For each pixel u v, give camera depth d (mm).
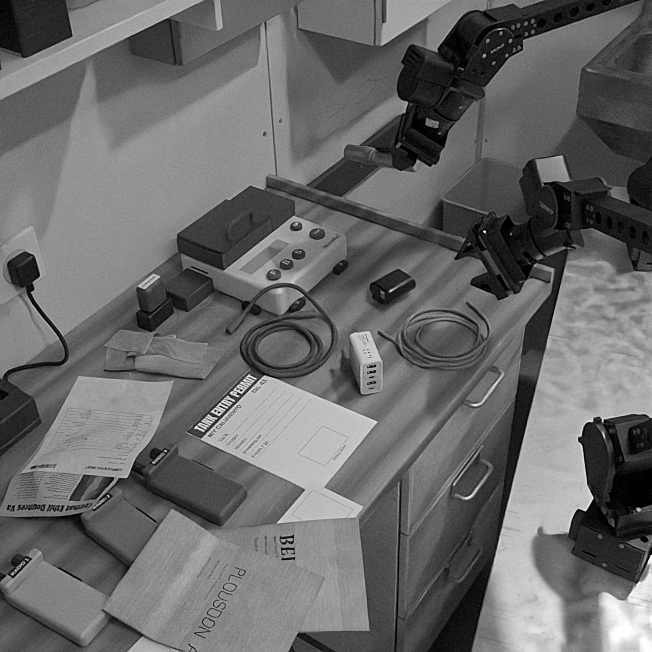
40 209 1329
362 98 1971
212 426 1287
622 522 1147
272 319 1455
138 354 1393
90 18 931
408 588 1558
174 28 1288
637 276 1682
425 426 1279
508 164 2507
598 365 1502
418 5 1665
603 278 1680
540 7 1320
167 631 1034
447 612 1842
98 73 1331
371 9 1577
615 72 1857
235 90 1606
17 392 1279
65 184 1352
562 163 1248
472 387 1363
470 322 1448
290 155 1817
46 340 1431
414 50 1295
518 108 2443
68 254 1407
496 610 1159
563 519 1265
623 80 1843
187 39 1308
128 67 1376
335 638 1792
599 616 1148
